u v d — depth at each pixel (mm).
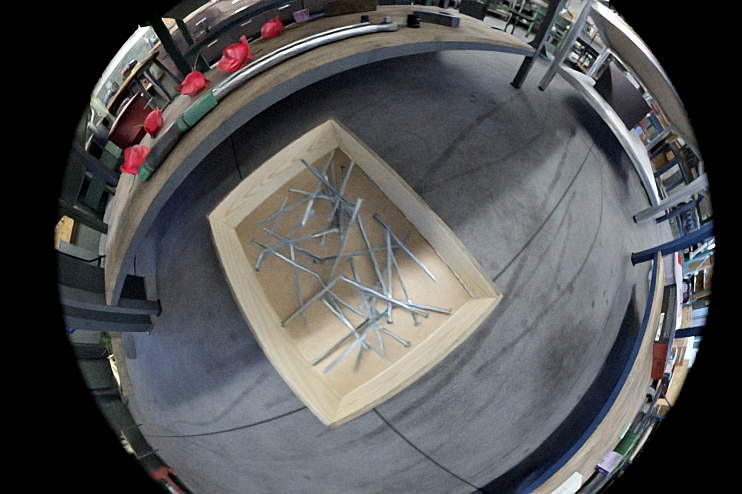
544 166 458
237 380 313
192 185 450
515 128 494
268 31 250
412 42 246
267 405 302
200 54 336
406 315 354
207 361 318
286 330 342
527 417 281
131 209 148
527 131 495
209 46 625
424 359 268
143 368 248
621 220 423
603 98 390
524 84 605
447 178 434
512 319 355
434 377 330
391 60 593
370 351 337
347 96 516
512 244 396
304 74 220
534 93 588
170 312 342
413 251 383
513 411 293
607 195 450
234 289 271
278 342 290
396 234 391
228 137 495
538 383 308
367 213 402
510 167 449
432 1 1260
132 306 206
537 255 389
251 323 257
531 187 435
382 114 489
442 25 278
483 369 330
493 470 229
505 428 279
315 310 355
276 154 336
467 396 315
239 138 488
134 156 125
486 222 408
